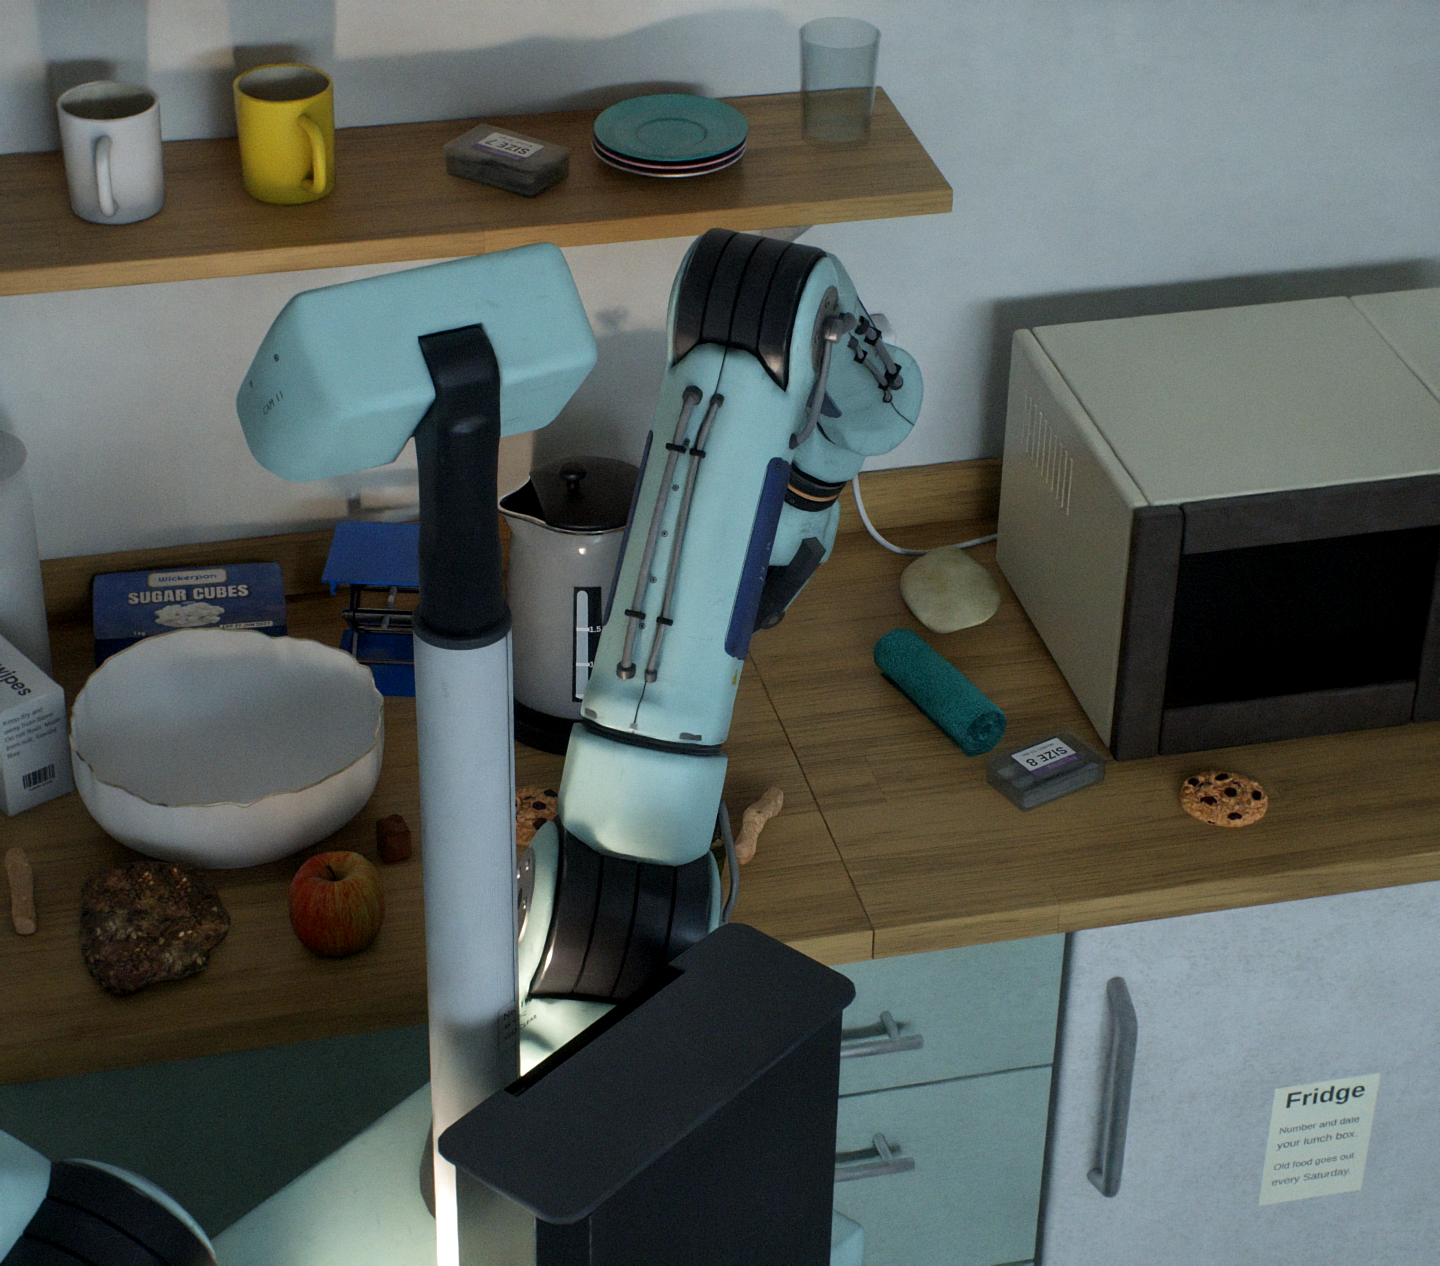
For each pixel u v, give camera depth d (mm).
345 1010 2489
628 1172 1672
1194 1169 2868
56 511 2884
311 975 2515
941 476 3082
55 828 2667
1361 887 2686
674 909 2043
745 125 2702
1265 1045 2805
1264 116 2972
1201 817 2710
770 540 2079
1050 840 2685
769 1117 1771
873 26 2823
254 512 2935
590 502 2696
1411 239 3087
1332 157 3014
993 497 3110
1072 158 2945
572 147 2727
